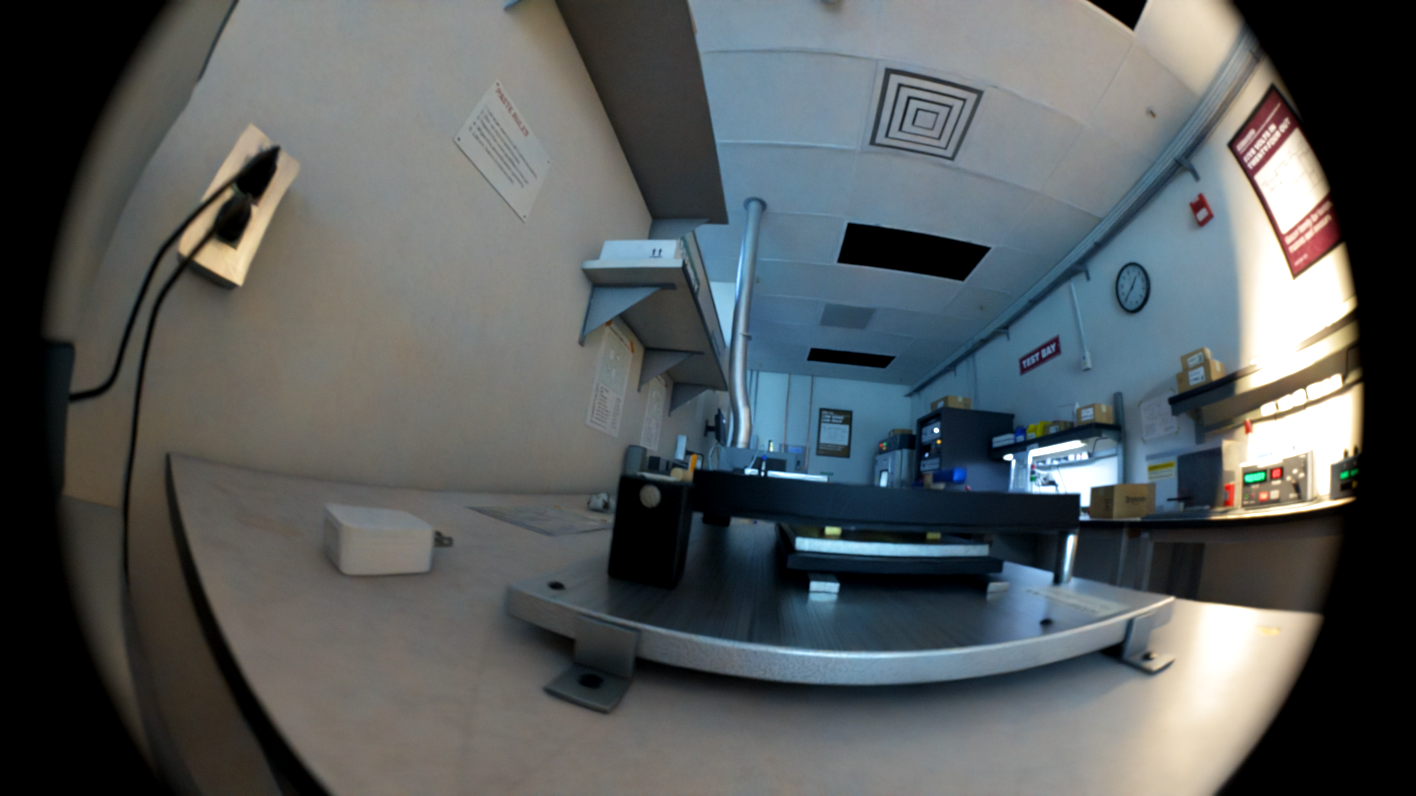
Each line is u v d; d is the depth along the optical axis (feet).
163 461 0.262
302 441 0.784
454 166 1.270
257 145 0.359
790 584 0.627
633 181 3.236
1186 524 1.509
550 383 2.374
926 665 0.307
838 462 17.810
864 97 4.418
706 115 2.437
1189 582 1.744
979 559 0.619
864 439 17.835
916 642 0.340
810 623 0.424
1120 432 4.245
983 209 5.889
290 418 0.737
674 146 2.802
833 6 3.023
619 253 2.590
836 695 0.349
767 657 0.343
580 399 2.806
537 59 1.531
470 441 1.668
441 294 1.383
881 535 0.837
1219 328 1.781
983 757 0.176
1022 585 0.528
